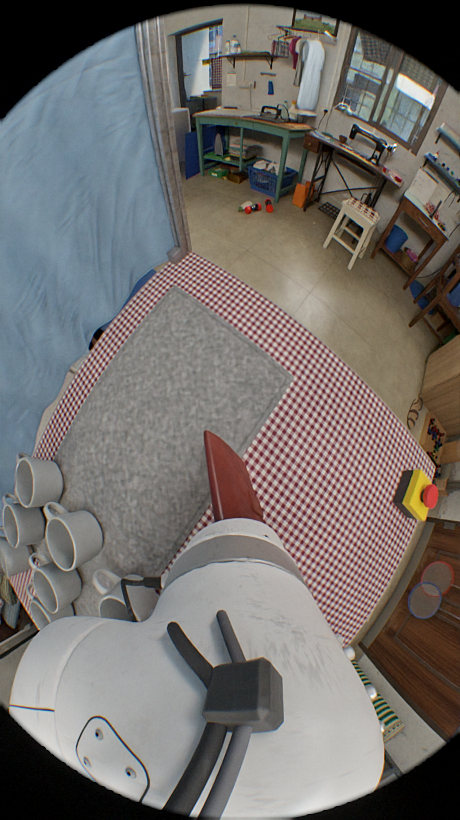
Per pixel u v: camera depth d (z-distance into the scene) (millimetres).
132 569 280
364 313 1340
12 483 273
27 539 206
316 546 309
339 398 364
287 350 377
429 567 771
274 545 88
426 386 1135
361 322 1318
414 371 1271
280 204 1596
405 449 350
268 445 341
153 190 255
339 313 1318
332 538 312
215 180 1687
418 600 673
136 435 329
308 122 930
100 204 202
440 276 1017
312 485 330
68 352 321
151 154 191
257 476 330
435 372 1075
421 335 1360
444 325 1282
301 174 1470
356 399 365
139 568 282
